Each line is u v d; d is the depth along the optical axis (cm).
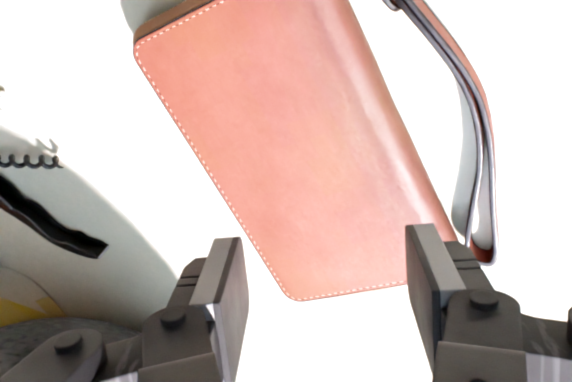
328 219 28.9
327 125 26.1
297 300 32.8
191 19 25.3
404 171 26.3
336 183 27.6
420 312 13.9
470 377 8.5
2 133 35.7
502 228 28.7
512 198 27.6
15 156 36.5
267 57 25.1
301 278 31.8
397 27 24.9
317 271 31.1
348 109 25.4
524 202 27.6
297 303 36.0
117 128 32.7
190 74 26.8
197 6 25.1
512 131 25.9
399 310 33.7
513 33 23.7
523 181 27.0
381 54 25.7
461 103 25.9
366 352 36.4
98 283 41.0
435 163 27.8
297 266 31.4
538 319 11.5
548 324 11.3
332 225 29.1
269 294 36.3
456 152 27.2
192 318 11.7
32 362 10.9
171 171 33.3
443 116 26.4
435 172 28.1
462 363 8.8
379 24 25.1
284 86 25.6
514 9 23.2
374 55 25.9
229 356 12.9
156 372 9.4
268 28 24.4
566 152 25.7
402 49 25.3
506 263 29.7
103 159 34.4
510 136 26.0
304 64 24.8
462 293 11.6
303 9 23.6
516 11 23.2
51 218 38.3
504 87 24.9
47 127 34.3
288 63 25.0
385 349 35.8
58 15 29.9
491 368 8.7
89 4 28.9
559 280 29.3
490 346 10.0
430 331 12.6
